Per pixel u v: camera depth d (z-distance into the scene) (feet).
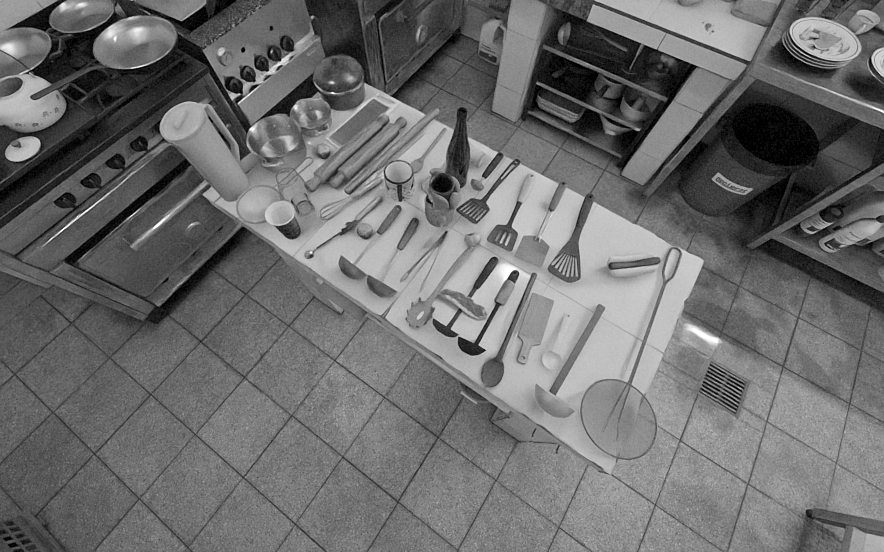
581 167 7.447
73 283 4.592
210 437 5.429
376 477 5.244
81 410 5.561
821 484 5.254
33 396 5.636
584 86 6.969
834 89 4.347
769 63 4.517
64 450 5.345
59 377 5.748
